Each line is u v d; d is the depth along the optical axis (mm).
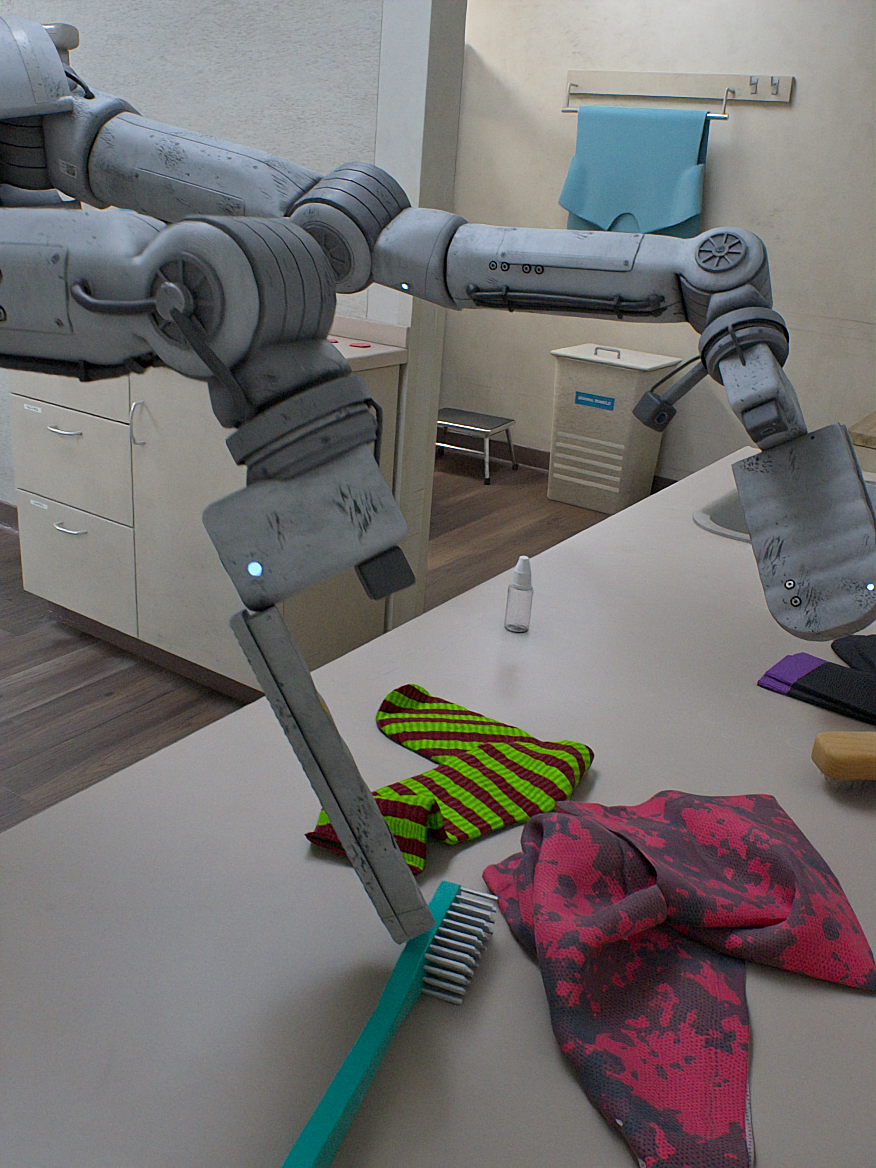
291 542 457
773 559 789
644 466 4211
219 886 558
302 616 2359
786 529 791
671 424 4353
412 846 581
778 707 802
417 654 845
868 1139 430
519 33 4251
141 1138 407
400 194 973
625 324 4346
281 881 566
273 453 453
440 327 2504
